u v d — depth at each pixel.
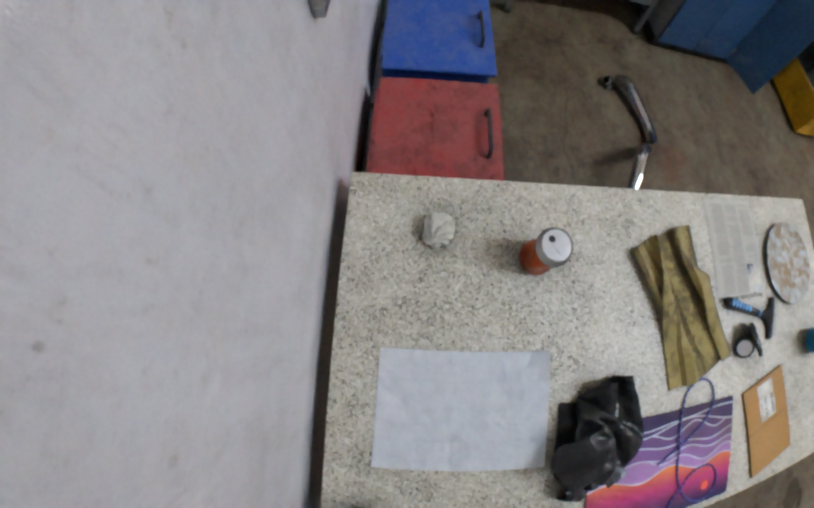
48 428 0.086
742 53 1.729
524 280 0.613
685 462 0.448
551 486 0.462
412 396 0.536
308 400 0.521
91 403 0.115
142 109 0.164
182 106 0.201
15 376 0.078
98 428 0.115
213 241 0.250
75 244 0.120
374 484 0.474
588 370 0.544
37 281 0.097
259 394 0.327
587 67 1.747
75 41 0.111
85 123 0.124
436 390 0.539
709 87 1.736
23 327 0.087
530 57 1.762
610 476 0.414
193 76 0.210
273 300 0.379
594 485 0.411
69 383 0.105
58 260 0.109
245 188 0.304
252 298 0.322
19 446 0.069
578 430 0.467
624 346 0.557
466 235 0.646
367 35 0.976
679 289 0.593
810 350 0.488
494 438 0.504
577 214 0.661
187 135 0.210
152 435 0.155
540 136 1.575
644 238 0.638
